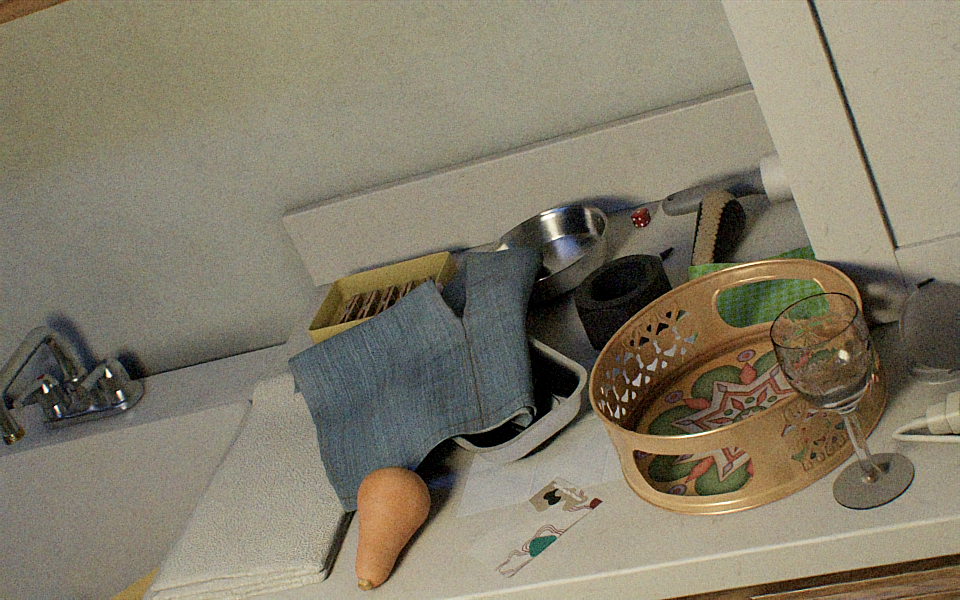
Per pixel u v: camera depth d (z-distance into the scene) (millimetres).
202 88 2213
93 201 2347
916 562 1543
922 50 1579
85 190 2341
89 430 2376
